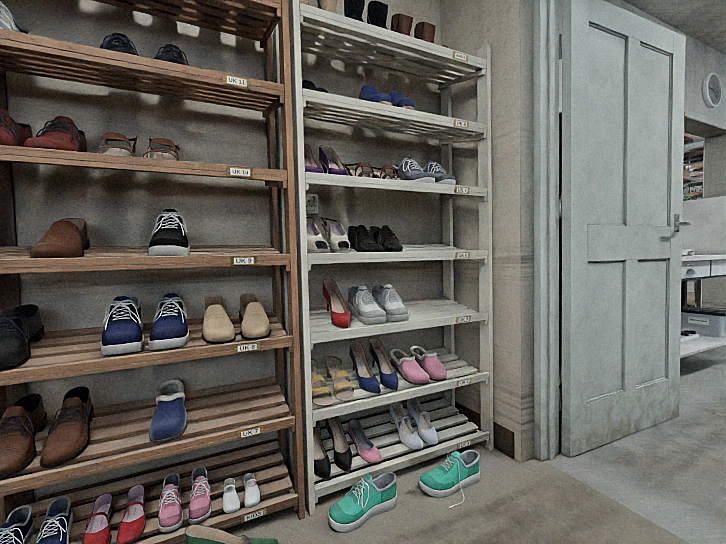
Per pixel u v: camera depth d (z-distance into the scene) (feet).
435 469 4.489
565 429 5.025
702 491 4.260
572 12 4.708
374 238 5.041
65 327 3.928
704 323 8.621
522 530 3.726
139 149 4.188
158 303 3.905
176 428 3.499
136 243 4.202
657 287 5.829
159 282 4.320
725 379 7.874
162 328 3.504
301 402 4.107
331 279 4.895
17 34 2.787
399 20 4.954
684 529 3.689
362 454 4.625
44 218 3.820
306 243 3.887
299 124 3.813
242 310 4.279
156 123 4.257
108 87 4.037
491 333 5.179
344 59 5.022
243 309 4.240
